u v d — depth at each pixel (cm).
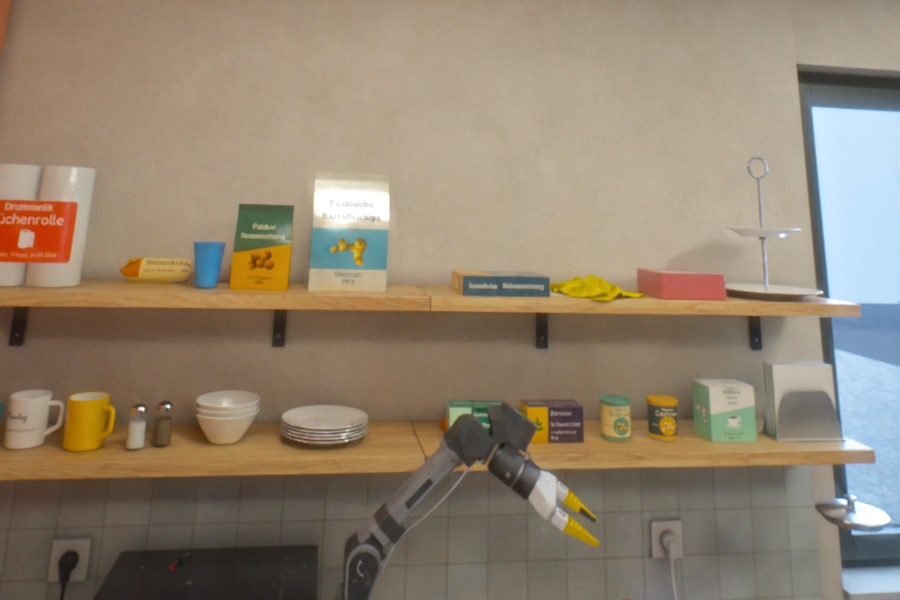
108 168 182.6
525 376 186.6
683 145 207.9
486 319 188.4
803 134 224.2
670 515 183.4
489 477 178.9
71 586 160.6
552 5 211.7
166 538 165.4
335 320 182.6
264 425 172.1
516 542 176.5
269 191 187.3
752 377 195.6
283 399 176.7
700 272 179.9
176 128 187.4
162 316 176.8
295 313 181.6
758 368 196.4
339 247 168.3
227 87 191.8
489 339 187.3
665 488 184.7
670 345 194.2
